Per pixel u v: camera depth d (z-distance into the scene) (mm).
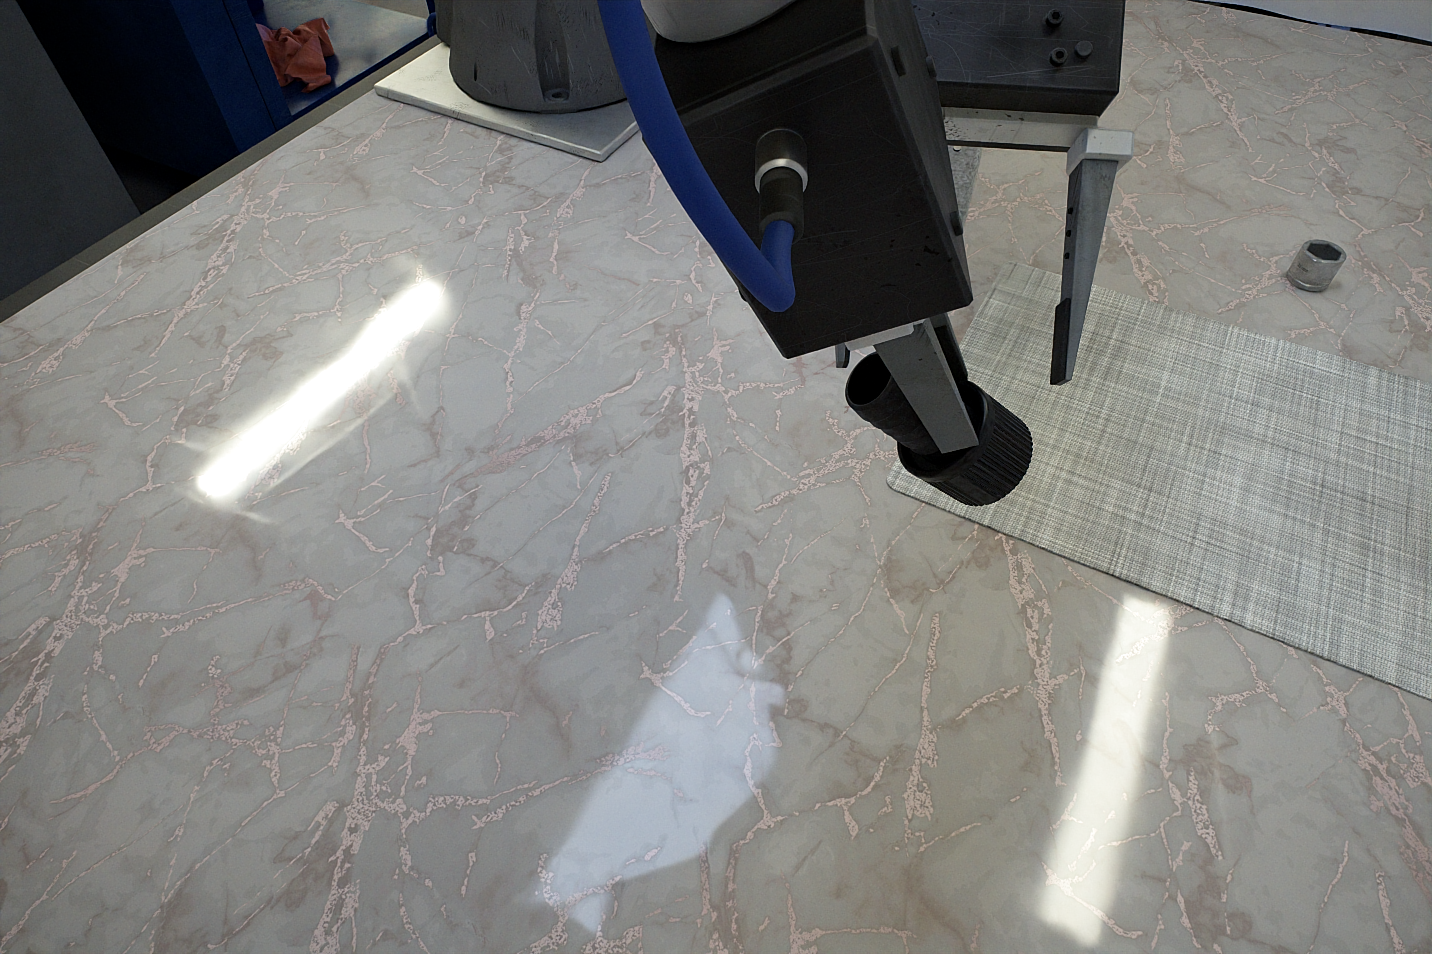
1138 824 456
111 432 638
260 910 434
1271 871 441
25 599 549
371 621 536
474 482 605
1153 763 476
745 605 541
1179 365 669
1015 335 692
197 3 1648
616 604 542
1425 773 471
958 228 222
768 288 158
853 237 211
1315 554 558
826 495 595
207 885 441
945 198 221
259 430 638
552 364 679
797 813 461
